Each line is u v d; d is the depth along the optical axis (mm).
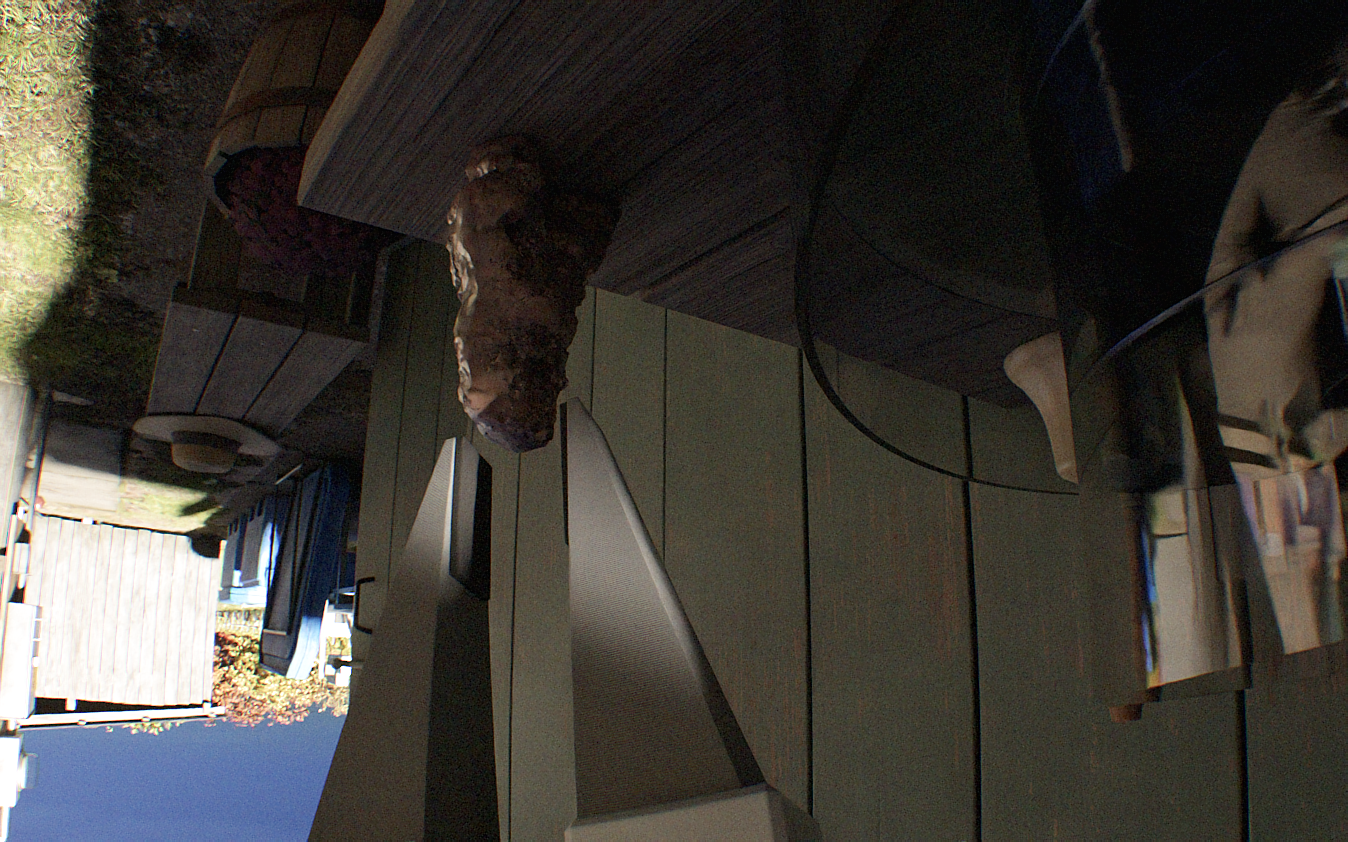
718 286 286
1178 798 326
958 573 451
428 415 1789
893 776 458
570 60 171
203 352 1499
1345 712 277
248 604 6968
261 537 5714
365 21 1157
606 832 102
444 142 199
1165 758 336
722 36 163
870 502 512
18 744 2862
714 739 109
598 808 107
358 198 224
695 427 669
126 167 1619
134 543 8110
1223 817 307
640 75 176
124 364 2876
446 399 1760
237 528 7171
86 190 1692
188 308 1285
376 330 2658
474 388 180
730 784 104
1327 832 271
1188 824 319
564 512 147
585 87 180
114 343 2694
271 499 5797
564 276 201
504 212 181
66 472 5272
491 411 180
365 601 1793
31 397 3226
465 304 183
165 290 2286
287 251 1150
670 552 668
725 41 165
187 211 1840
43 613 7316
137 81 1347
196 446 2011
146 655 7922
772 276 278
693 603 633
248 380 1675
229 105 1133
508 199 181
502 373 179
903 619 475
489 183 182
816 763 507
